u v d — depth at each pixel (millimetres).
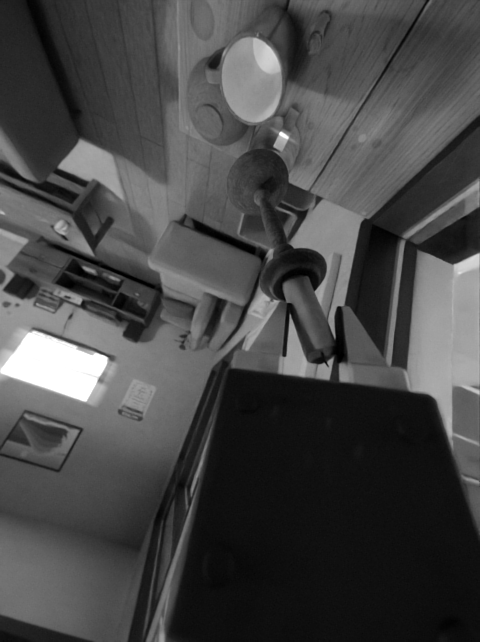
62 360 3394
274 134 407
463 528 55
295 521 58
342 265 597
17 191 1900
